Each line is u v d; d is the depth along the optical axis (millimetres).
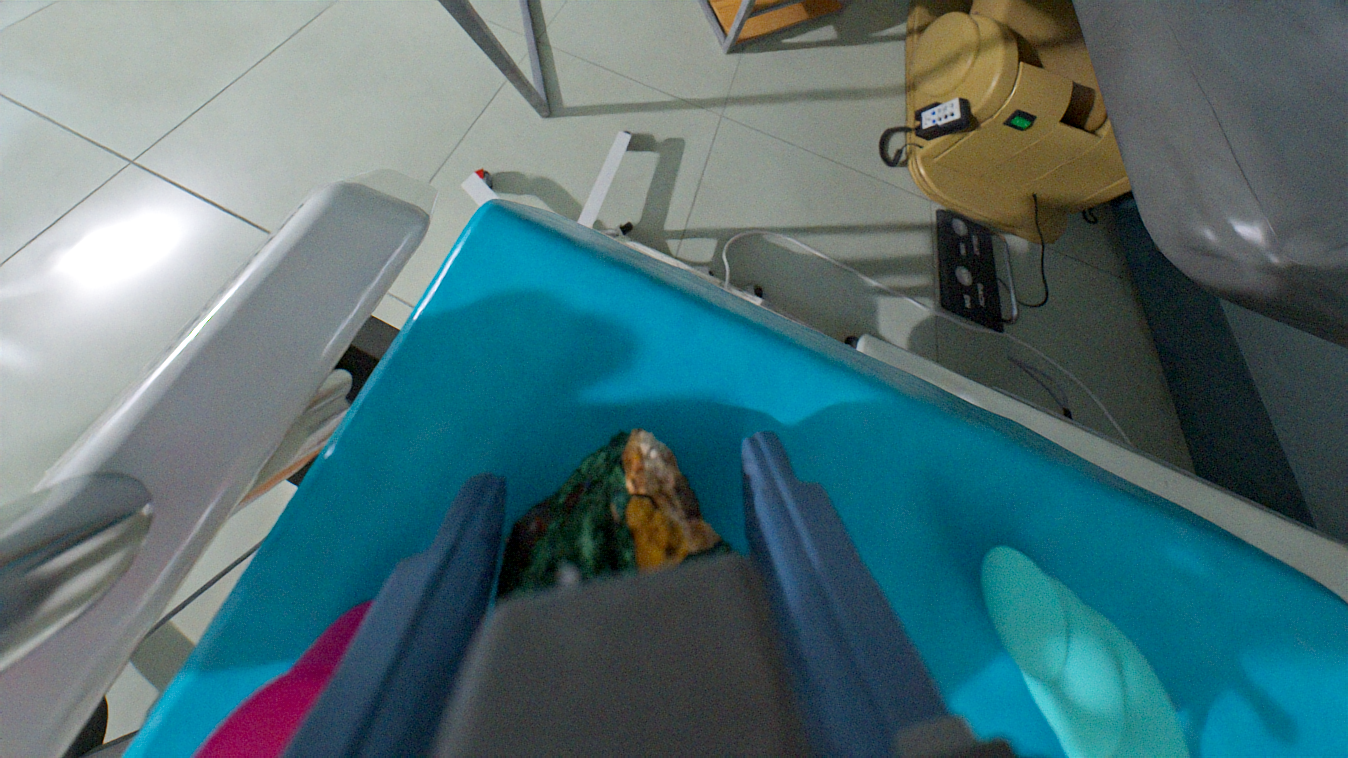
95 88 825
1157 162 409
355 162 806
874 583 66
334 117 853
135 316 630
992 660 98
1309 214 322
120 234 688
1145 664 87
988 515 112
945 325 770
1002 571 96
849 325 749
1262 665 102
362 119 858
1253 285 334
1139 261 870
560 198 816
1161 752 77
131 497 98
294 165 788
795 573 69
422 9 1048
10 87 805
